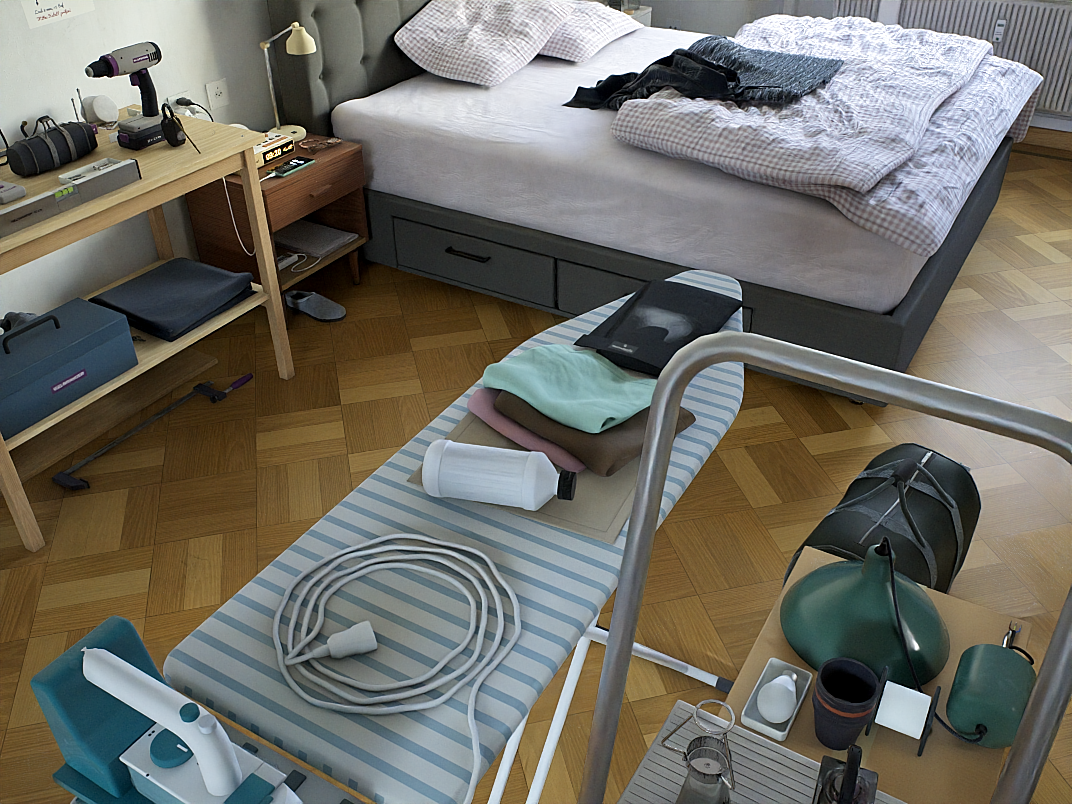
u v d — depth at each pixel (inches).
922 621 62.92
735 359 29.44
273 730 36.56
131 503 101.89
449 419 52.88
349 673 38.67
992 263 144.82
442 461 45.73
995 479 103.40
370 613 41.29
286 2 126.10
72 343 94.20
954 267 130.08
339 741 36.07
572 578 42.85
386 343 127.97
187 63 123.20
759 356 28.89
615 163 117.21
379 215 137.19
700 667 83.18
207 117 128.28
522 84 142.89
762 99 119.13
